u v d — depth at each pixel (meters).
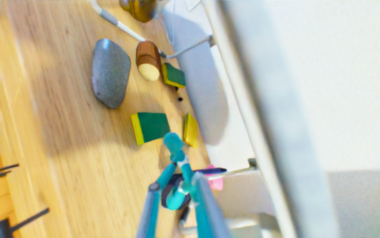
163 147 0.247
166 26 0.511
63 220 0.104
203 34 0.440
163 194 0.198
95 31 0.188
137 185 0.171
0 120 0.284
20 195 0.275
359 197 0.303
